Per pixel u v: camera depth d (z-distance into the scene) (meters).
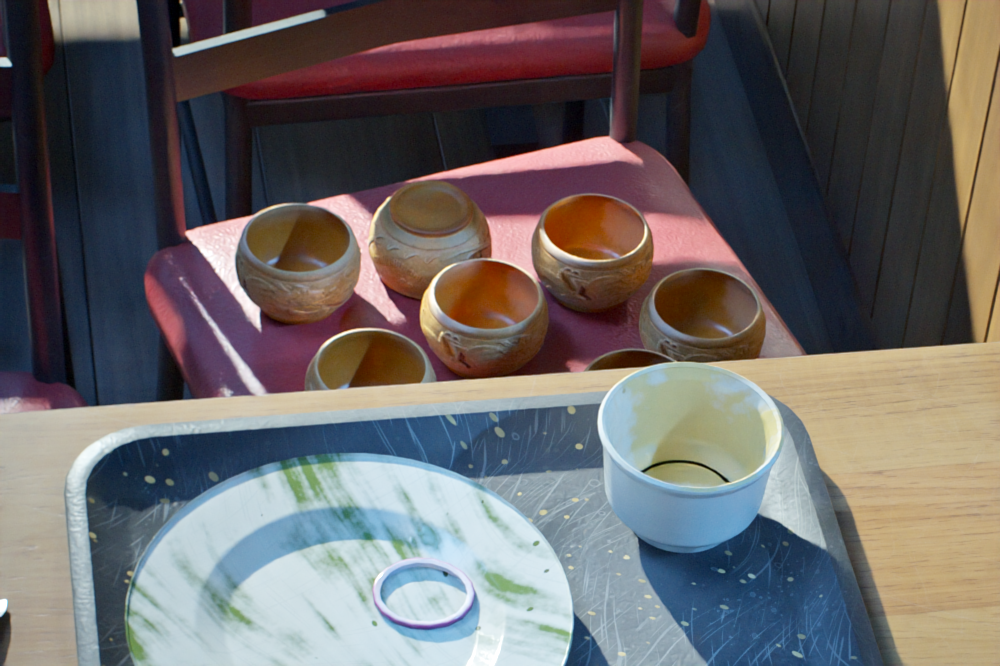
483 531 1.597
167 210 2.142
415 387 1.700
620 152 2.281
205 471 1.630
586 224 2.173
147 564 1.555
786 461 1.667
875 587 1.624
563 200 2.143
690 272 2.105
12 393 2.038
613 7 2.218
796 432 1.676
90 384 2.741
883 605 1.616
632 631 1.581
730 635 1.586
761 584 1.614
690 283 2.117
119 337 2.788
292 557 1.584
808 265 2.934
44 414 1.658
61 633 1.548
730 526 1.602
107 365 2.761
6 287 2.821
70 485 1.596
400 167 2.998
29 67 1.901
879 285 2.698
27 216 1.961
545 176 2.250
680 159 2.496
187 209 2.924
